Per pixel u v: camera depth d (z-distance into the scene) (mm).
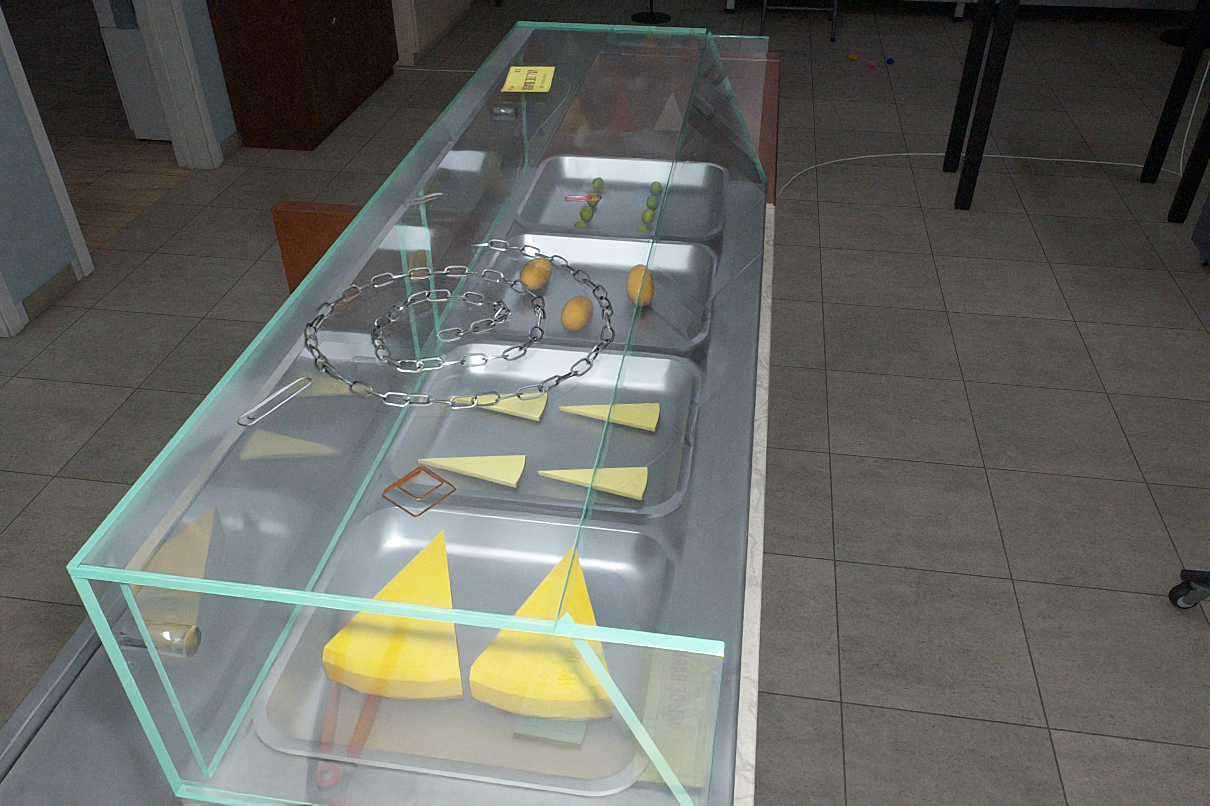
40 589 2205
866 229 3652
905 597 2175
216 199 3892
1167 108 3793
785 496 2448
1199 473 2513
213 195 3923
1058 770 1826
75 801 870
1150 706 1940
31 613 2148
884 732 1894
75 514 2406
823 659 2037
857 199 3866
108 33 4110
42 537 2341
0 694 1975
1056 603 2159
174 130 4054
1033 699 1954
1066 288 3288
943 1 5822
